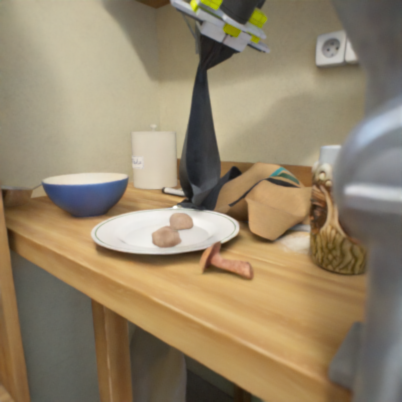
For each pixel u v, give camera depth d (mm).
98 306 508
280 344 226
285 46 752
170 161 872
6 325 483
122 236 444
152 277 334
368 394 105
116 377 535
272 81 787
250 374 230
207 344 254
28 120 748
